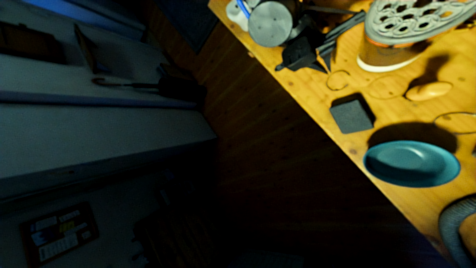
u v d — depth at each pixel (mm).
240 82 1373
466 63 229
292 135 1175
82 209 1515
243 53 1288
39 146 776
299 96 390
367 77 301
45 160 758
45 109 891
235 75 1391
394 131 294
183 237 1574
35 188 991
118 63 1359
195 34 1595
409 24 161
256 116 1345
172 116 1498
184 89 1462
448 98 246
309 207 1217
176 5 1682
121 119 1146
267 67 427
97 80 1115
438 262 817
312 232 1249
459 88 237
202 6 1452
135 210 1777
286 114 1168
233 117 1519
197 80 1744
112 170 1336
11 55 869
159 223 1523
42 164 743
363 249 1035
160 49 1976
